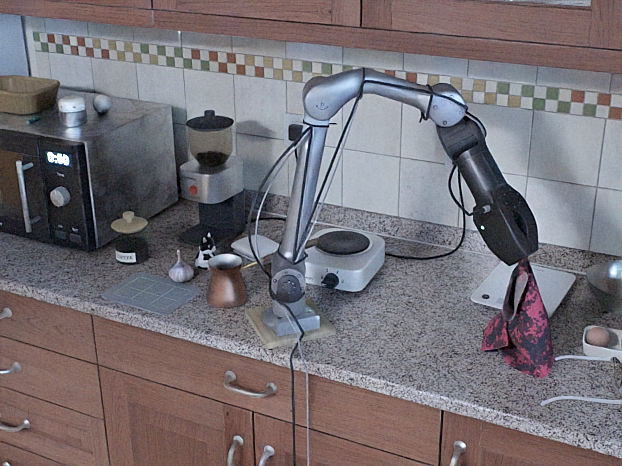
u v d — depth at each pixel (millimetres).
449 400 1532
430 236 2103
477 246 2056
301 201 1609
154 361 1877
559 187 1929
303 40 1722
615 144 1841
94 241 2059
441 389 1555
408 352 1667
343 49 2044
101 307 1847
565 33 1492
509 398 1528
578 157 1886
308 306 1784
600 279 1855
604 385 1561
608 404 1509
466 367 1618
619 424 1457
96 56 2382
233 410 1823
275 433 1792
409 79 1996
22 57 2477
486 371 1606
